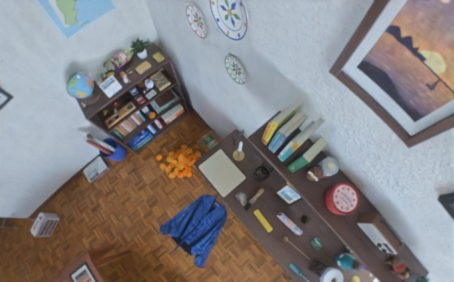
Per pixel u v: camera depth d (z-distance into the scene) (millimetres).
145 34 1526
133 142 2093
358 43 387
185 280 1828
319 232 1239
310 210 1292
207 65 1213
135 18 1349
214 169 1374
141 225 2018
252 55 782
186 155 2220
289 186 1163
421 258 621
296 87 700
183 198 2122
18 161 1386
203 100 1820
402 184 541
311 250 1200
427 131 360
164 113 2055
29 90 1107
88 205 2083
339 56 452
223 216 2051
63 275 1167
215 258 1907
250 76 904
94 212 2057
